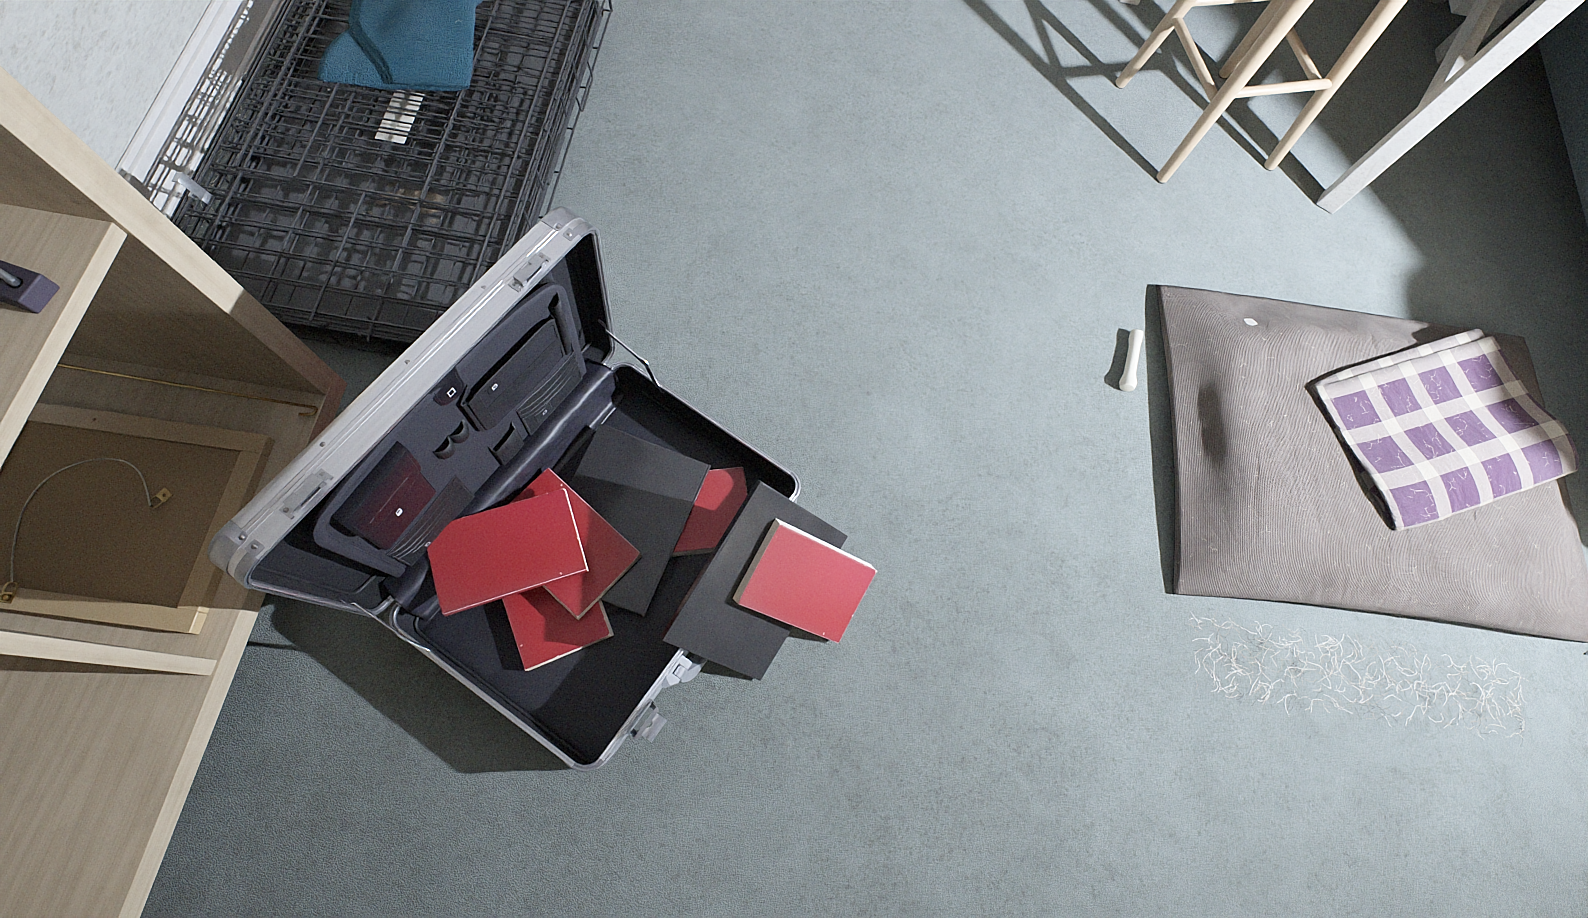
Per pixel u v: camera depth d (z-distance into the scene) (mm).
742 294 1226
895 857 970
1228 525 1112
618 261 1224
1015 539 1130
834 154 1339
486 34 1224
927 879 965
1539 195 1470
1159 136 1427
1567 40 1451
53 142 570
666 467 1071
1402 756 1076
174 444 913
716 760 988
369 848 918
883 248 1282
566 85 1250
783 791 983
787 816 974
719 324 1203
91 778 800
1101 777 1027
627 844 945
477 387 801
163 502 887
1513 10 1445
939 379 1208
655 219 1258
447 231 1194
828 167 1328
